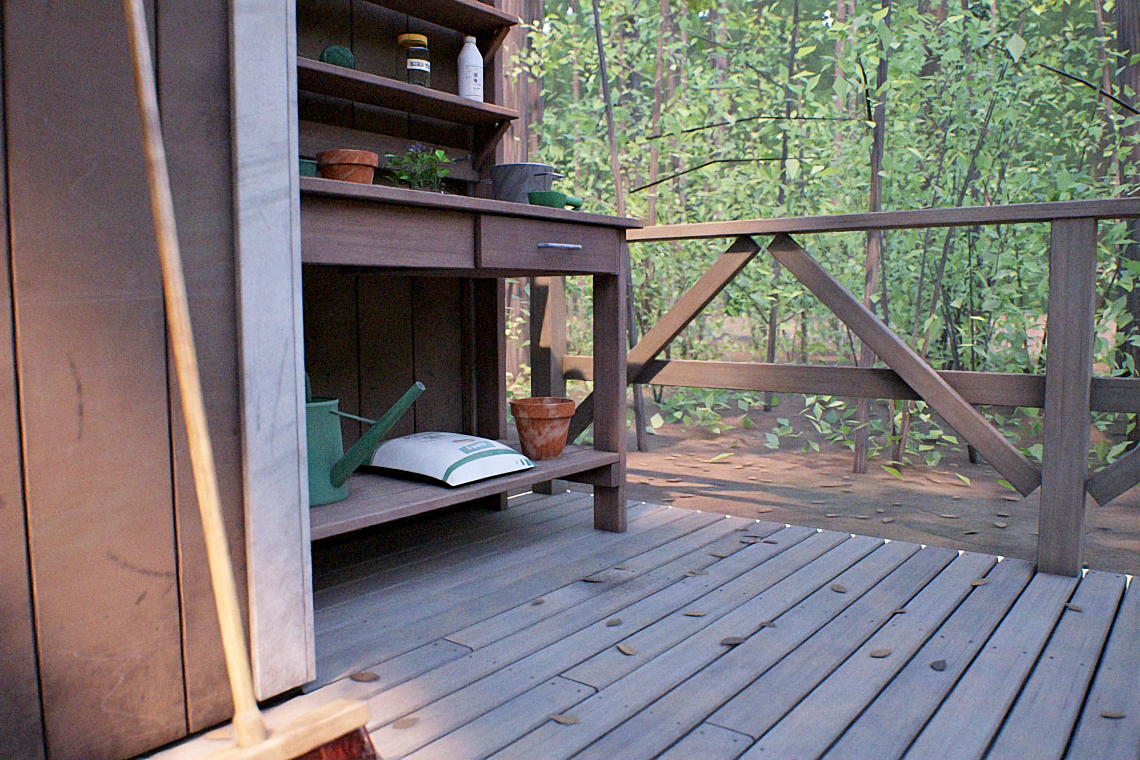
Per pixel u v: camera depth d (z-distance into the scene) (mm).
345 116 2305
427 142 2541
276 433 1358
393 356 2479
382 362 2448
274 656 1372
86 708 1157
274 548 1364
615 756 1227
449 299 2643
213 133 1268
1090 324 1940
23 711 1093
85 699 1156
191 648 1278
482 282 2674
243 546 1341
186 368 1056
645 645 1632
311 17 2204
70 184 1113
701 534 2413
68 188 1111
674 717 1343
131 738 1209
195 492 1273
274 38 1319
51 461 1111
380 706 1386
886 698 1396
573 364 2911
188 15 1226
